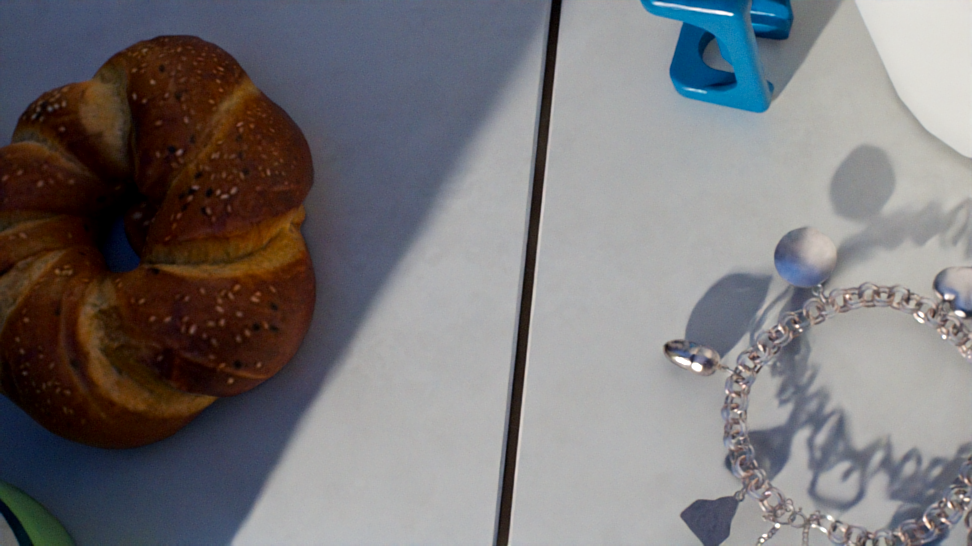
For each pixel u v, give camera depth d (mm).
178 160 434
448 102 461
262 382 447
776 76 443
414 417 435
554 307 436
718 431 417
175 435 448
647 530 413
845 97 437
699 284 430
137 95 442
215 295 421
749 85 423
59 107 452
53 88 490
